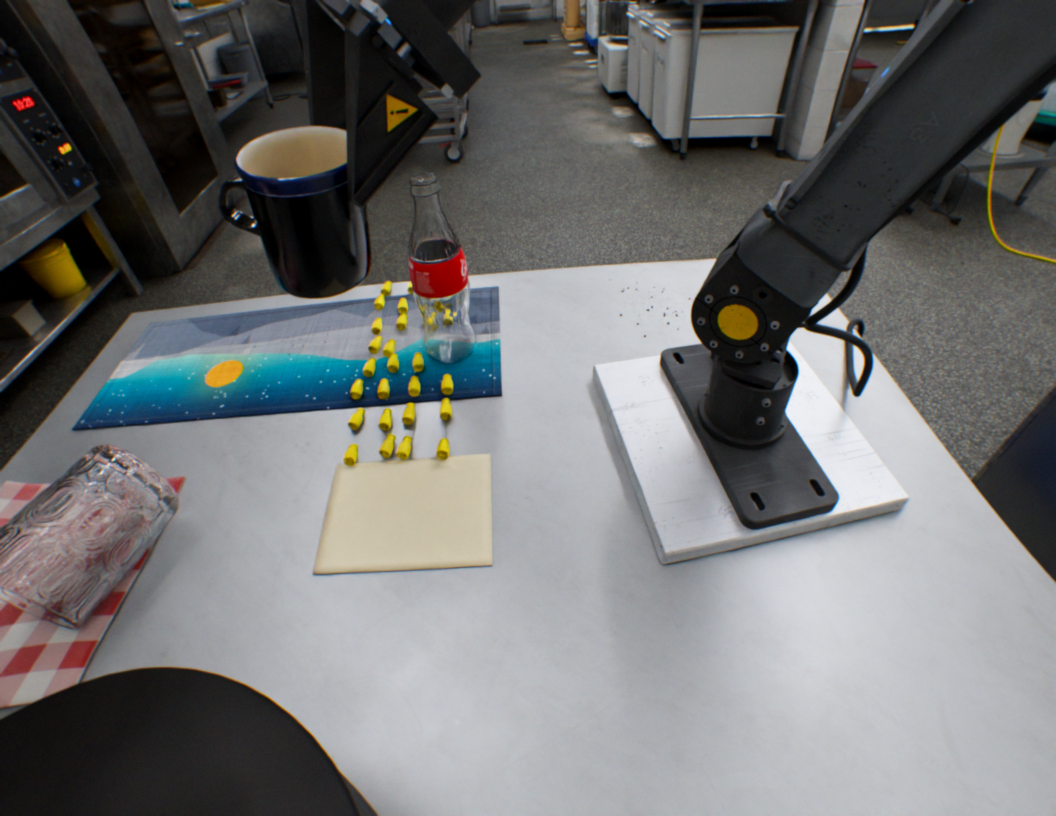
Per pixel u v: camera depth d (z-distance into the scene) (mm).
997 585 328
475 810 263
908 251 2325
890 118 230
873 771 262
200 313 626
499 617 342
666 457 409
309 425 476
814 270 290
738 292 326
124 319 2301
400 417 477
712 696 297
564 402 479
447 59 278
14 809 176
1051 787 256
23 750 194
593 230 2568
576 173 3094
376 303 590
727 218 2607
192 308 635
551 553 373
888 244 2376
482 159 3350
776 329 328
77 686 216
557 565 366
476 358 526
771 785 262
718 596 341
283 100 5057
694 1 2553
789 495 364
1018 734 271
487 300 597
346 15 248
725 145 3357
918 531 361
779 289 307
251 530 398
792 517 356
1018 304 1994
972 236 2401
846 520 368
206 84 4796
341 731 294
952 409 1616
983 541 351
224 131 4431
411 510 404
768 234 294
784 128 3054
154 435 478
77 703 208
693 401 436
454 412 478
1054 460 1003
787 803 255
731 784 263
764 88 2987
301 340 567
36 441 481
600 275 623
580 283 613
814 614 326
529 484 417
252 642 334
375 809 264
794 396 446
